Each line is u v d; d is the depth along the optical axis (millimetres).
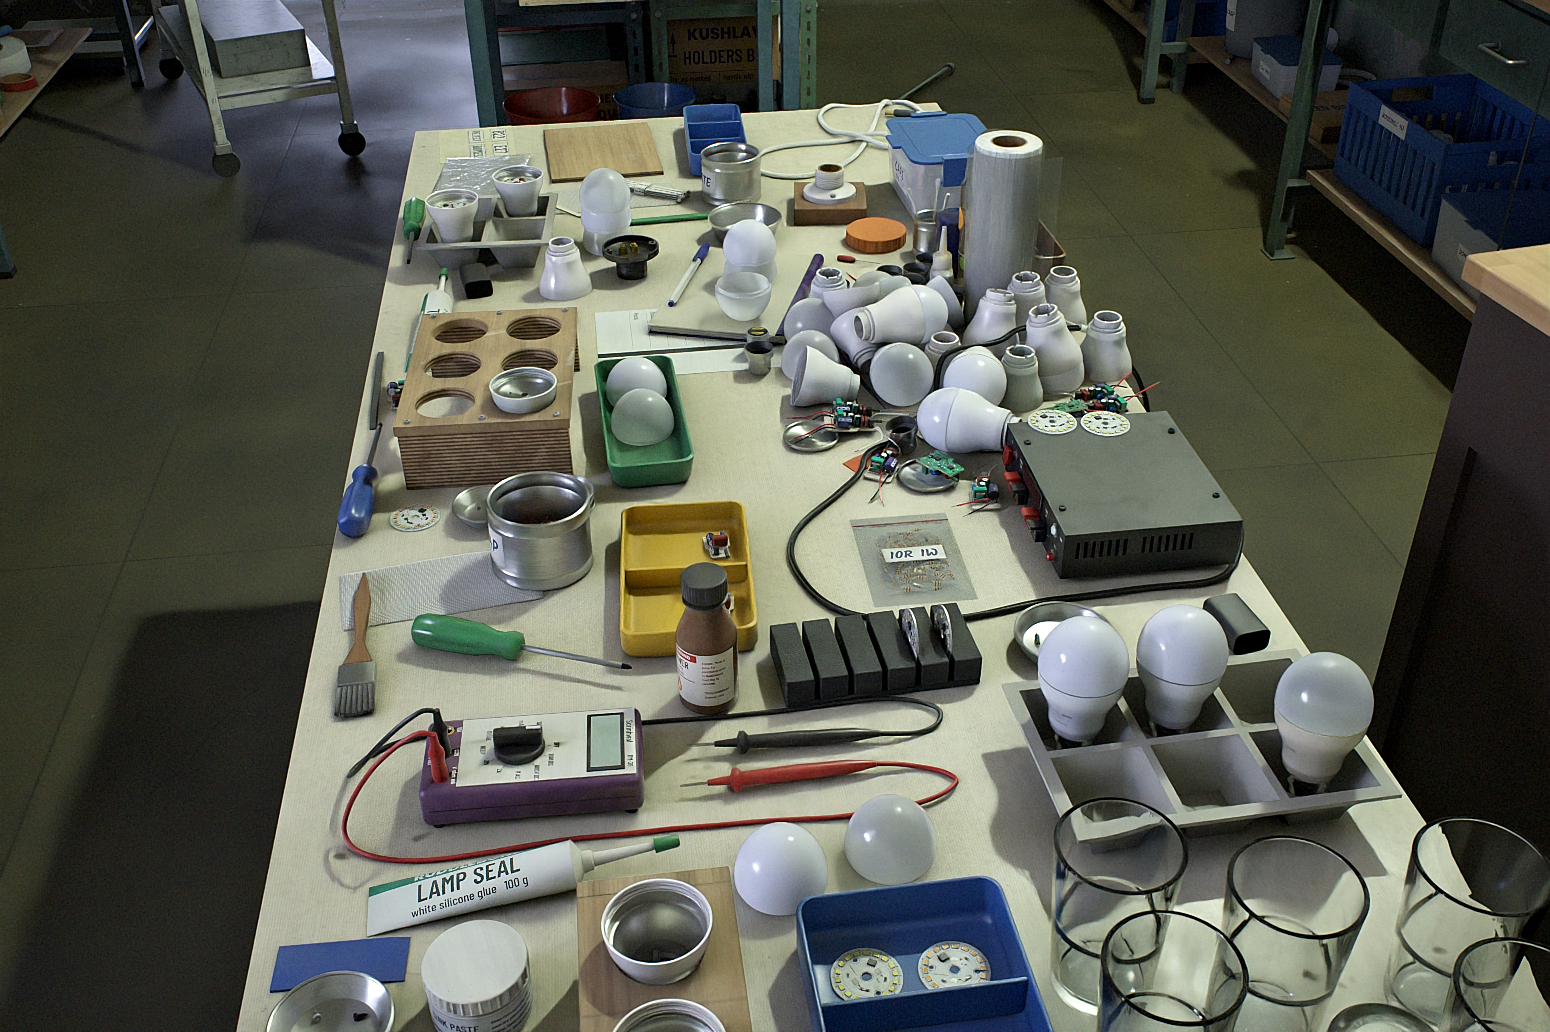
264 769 2096
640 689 1062
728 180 1778
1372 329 3177
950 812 958
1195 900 896
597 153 1938
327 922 889
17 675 2273
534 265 1658
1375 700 1605
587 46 3966
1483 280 1329
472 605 1144
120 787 2069
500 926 833
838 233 1730
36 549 2551
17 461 2791
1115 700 943
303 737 1024
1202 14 4479
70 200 3862
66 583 2468
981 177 1434
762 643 1104
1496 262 1333
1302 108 3323
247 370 3079
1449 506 1437
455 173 1901
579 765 949
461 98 4506
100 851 1970
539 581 1153
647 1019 728
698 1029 727
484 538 1221
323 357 3123
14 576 2486
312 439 2845
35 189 3929
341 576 1178
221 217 3756
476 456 1270
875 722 1030
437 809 937
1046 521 1180
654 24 3574
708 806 965
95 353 3150
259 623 2373
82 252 3587
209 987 1785
